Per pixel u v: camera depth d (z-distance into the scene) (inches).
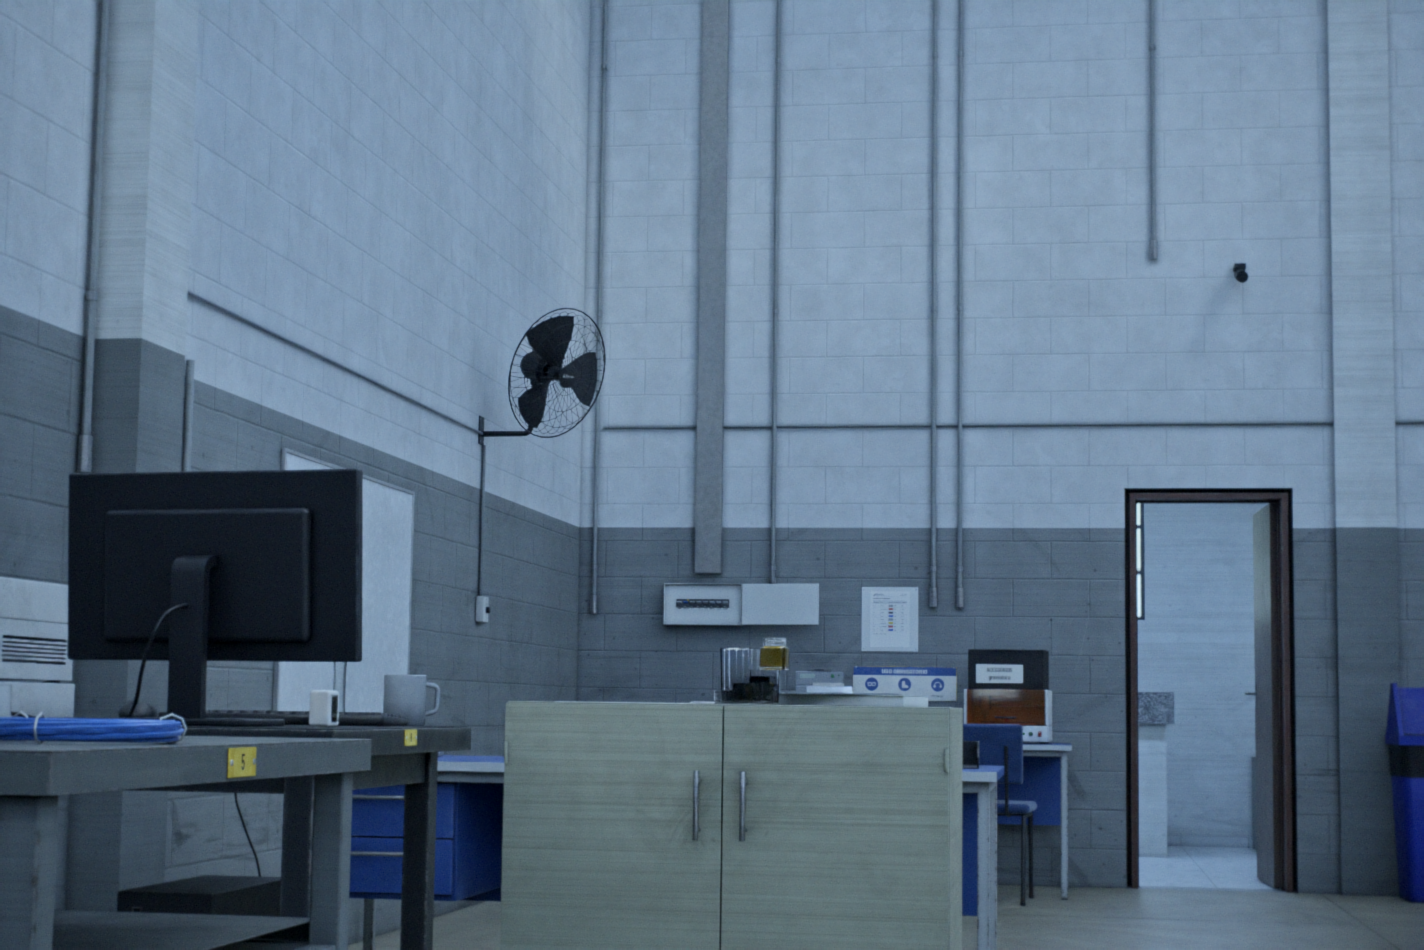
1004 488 459.01
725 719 172.56
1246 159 457.91
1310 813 442.02
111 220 236.78
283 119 294.38
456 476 377.47
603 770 173.74
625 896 172.39
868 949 168.86
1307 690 444.63
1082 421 457.80
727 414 470.44
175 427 243.63
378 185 335.04
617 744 173.77
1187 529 602.47
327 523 142.68
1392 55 455.20
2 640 157.37
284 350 294.52
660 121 479.79
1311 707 444.15
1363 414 446.62
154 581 144.92
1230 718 595.29
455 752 376.38
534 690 432.39
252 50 283.22
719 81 476.49
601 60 483.50
